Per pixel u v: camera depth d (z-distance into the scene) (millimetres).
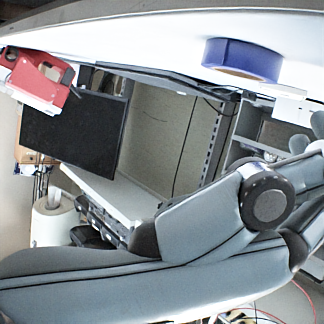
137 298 101
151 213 1205
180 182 1455
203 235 104
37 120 1425
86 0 239
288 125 910
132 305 101
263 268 107
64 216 1705
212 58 193
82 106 1305
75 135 1345
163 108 1540
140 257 108
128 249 119
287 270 111
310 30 117
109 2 210
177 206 115
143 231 114
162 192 1552
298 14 107
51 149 1416
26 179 2086
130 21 198
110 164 1295
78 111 1318
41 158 1824
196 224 106
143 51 381
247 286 107
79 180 1343
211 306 108
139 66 736
